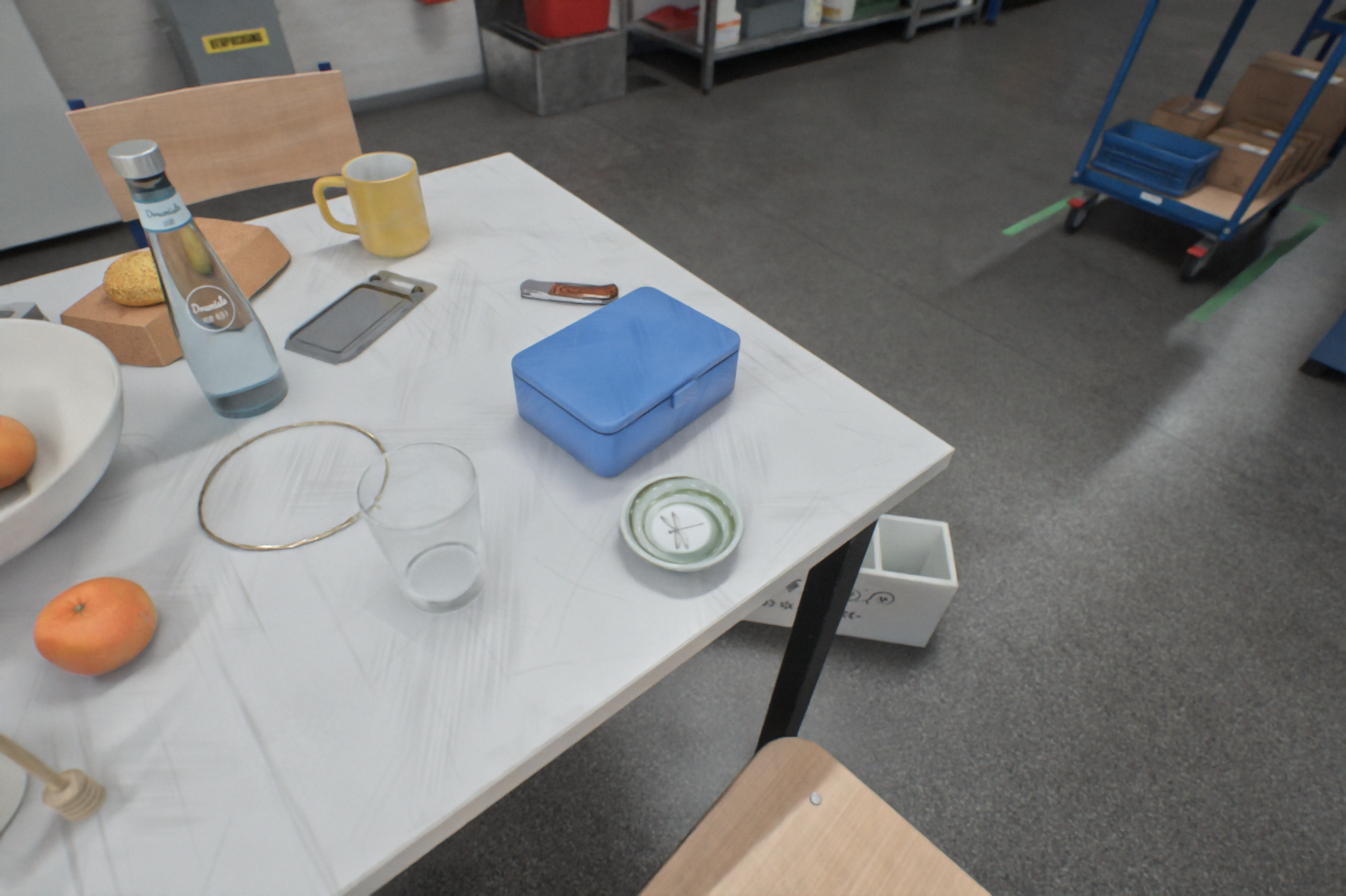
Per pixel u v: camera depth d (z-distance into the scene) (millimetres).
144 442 632
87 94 2537
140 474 605
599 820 1101
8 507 566
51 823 412
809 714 1231
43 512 475
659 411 610
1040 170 2905
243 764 438
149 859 400
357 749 446
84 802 407
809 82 3598
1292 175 2371
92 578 530
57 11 2375
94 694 467
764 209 2584
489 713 465
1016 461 1690
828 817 690
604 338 653
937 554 1291
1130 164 2296
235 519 573
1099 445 1739
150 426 647
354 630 505
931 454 649
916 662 1307
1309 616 1403
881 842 675
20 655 485
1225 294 2257
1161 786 1160
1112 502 1605
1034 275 2307
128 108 1086
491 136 2988
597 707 470
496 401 684
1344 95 2264
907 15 4004
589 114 3198
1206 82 2715
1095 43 4262
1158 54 4137
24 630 498
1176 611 1402
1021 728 1224
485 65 3360
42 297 786
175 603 517
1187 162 2173
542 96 3110
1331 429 1806
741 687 1263
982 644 1338
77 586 473
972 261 2360
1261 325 2137
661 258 884
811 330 2050
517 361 626
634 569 549
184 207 554
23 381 610
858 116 3279
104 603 462
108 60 2522
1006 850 1086
